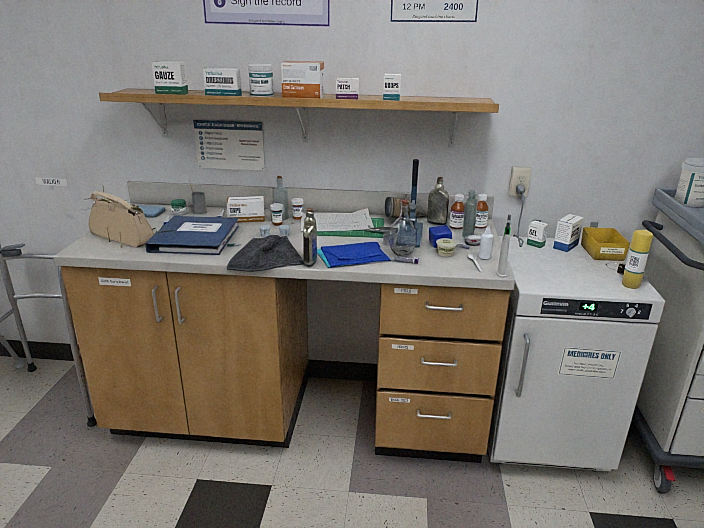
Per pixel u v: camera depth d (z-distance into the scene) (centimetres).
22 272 276.4
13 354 284.7
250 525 203.0
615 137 223.1
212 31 220.5
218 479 222.6
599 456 215.4
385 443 222.8
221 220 223.2
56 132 244.2
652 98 215.8
